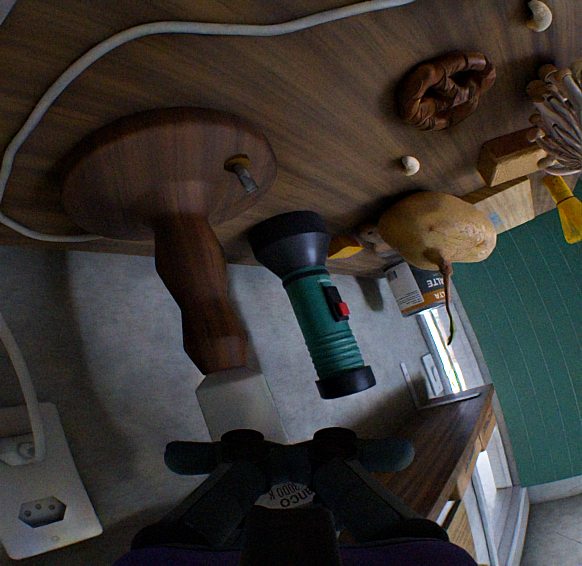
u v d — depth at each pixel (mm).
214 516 80
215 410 171
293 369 457
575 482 1325
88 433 237
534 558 968
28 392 139
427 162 304
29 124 136
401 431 569
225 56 142
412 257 362
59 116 145
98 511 208
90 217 211
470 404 582
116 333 297
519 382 1408
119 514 217
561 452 1233
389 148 266
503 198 410
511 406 1421
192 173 193
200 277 192
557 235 1307
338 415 484
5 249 246
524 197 427
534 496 1456
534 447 1323
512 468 1408
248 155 199
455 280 1619
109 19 101
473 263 1563
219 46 134
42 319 250
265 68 156
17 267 249
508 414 1426
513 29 138
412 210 337
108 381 271
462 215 322
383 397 607
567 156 200
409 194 372
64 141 164
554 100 173
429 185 359
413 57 163
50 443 204
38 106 129
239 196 238
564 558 854
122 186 186
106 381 270
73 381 248
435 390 809
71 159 171
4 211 201
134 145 162
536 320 1374
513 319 1443
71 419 232
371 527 74
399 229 348
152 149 168
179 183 195
